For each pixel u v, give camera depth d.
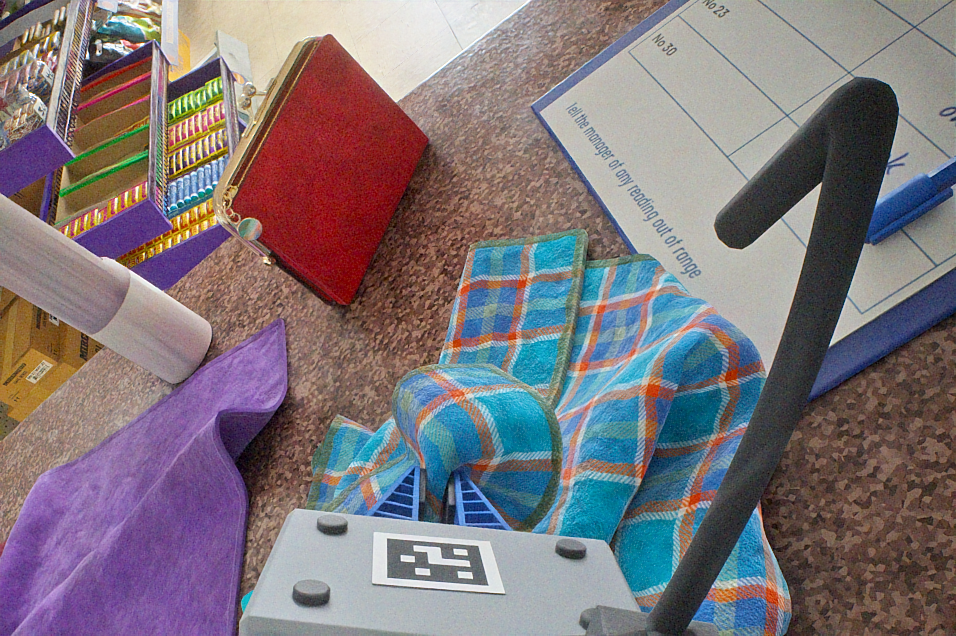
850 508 0.254
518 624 0.130
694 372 0.278
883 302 0.266
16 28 2.275
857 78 0.052
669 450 0.288
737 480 0.080
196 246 2.043
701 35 0.362
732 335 0.276
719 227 0.074
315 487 0.351
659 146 0.354
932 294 0.257
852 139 0.052
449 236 0.426
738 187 0.320
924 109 0.280
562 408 0.328
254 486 0.447
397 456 0.332
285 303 0.494
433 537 0.160
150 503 0.475
